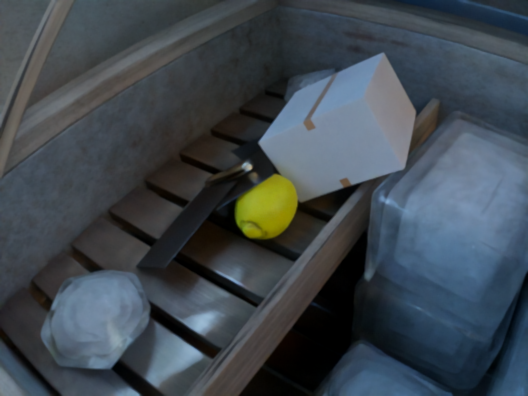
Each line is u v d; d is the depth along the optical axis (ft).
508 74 2.077
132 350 1.516
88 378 1.429
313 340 2.583
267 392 2.284
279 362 2.409
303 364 2.398
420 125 2.229
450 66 2.241
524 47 1.931
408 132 1.872
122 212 2.021
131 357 1.496
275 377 2.346
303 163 1.837
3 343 1.495
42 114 1.583
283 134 1.768
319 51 2.642
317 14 2.465
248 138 2.394
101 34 2.232
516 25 1.998
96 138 1.827
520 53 1.963
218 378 1.328
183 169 2.226
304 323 2.581
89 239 1.904
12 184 1.520
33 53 1.315
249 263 1.791
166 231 1.887
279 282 1.560
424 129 2.324
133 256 1.829
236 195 1.762
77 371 1.446
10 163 1.479
